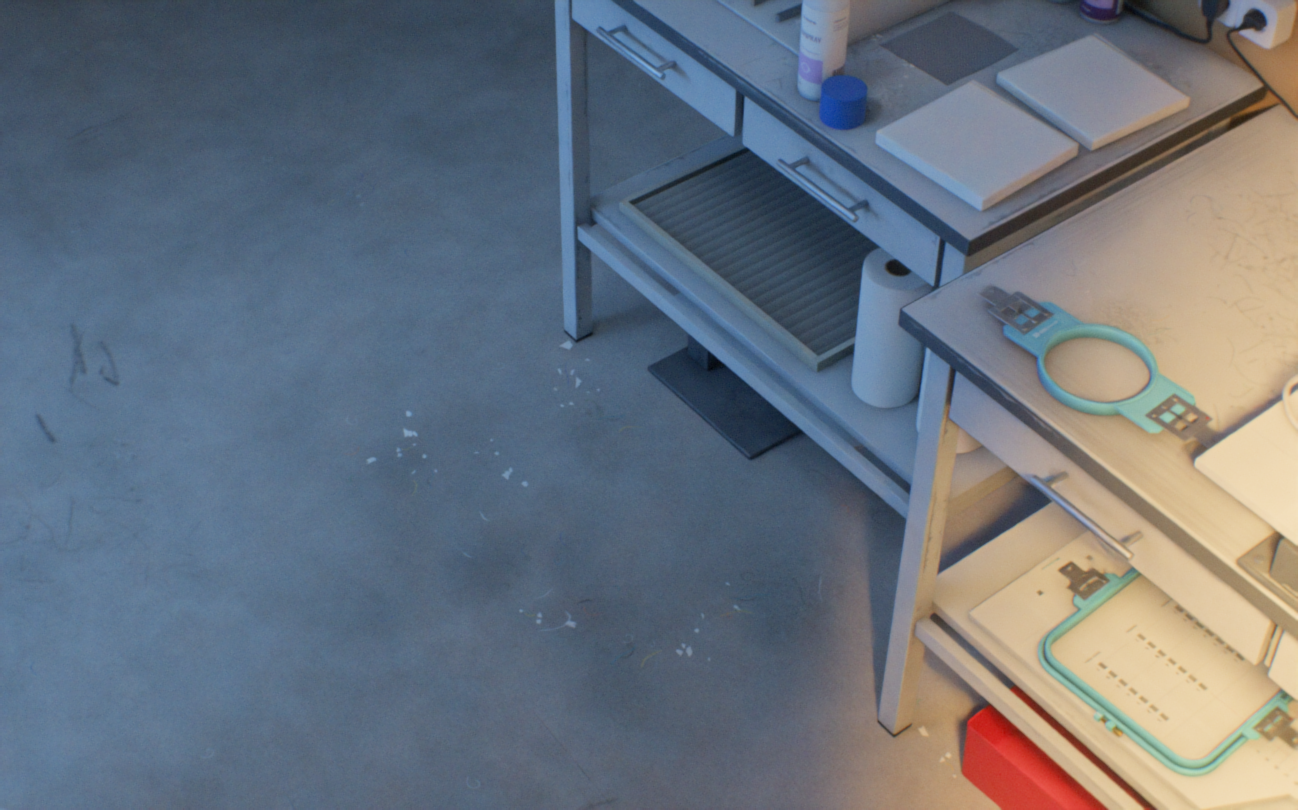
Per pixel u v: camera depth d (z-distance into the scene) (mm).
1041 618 2885
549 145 4237
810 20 2760
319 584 3332
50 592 3307
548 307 3853
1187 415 2380
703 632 3266
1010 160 2713
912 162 2729
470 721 3127
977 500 3139
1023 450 2514
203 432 3593
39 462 3532
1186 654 2835
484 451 3566
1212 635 2869
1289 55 2844
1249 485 2187
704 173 3645
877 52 2940
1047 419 2401
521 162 4192
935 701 3164
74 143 4240
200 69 4445
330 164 4184
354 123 4292
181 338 3779
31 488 3484
